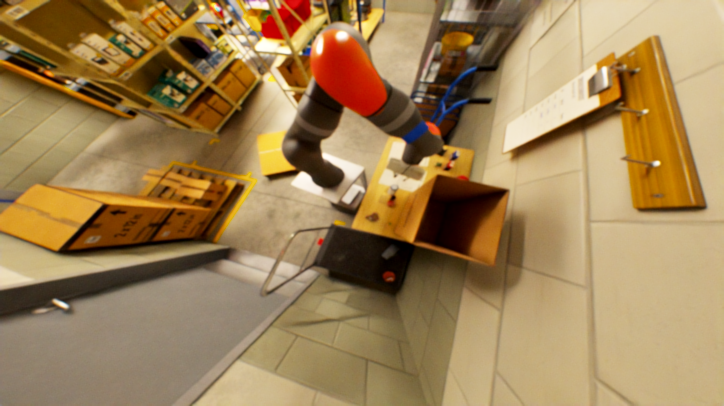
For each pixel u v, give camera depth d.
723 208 0.221
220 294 1.142
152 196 1.887
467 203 0.696
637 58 0.365
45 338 0.645
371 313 1.136
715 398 0.187
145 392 0.557
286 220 1.821
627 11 0.439
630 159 0.286
